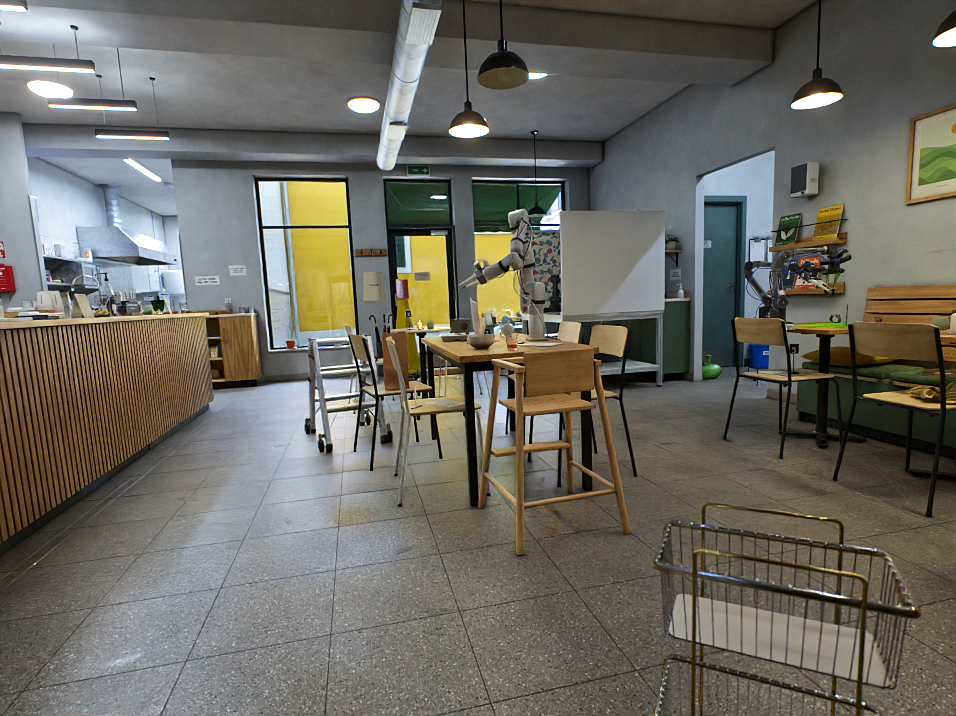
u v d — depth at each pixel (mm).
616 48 4058
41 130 5783
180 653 1521
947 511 2241
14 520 2229
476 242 10287
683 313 5708
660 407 4510
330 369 3973
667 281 6096
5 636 1638
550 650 1466
